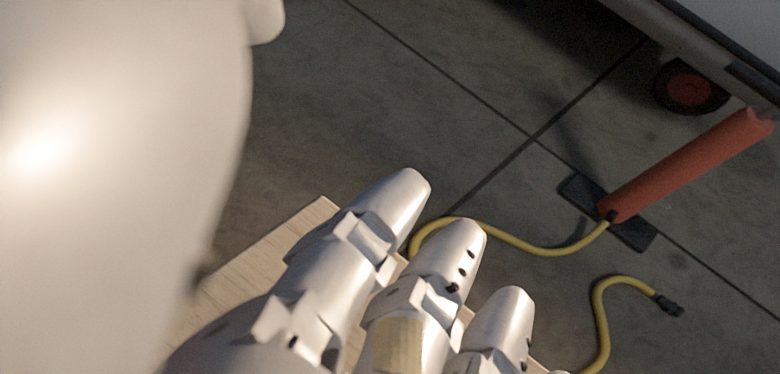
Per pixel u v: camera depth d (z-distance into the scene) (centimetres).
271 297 8.5
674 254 188.8
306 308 9.2
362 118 179.1
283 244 47.0
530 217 178.7
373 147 174.6
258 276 45.0
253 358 7.0
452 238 15.4
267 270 45.5
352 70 188.2
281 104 172.5
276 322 8.1
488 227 169.0
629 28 249.5
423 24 210.5
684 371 166.4
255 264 45.5
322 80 182.2
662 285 180.5
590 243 180.5
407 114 185.6
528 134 197.6
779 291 194.8
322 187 161.9
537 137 198.1
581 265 175.0
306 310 9.2
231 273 44.5
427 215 167.7
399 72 194.2
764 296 191.5
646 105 225.2
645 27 184.0
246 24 7.0
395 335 11.4
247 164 158.5
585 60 228.4
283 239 47.3
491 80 205.9
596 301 167.3
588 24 241.8
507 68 211.9
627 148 209.0
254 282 44.7
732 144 151.4
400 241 13.6
